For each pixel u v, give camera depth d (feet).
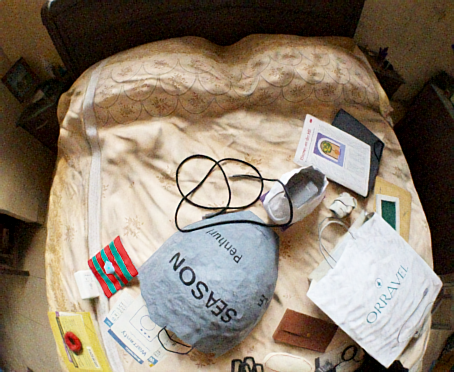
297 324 1.290
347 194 1.650
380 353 0.776
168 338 1.312
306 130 1.956
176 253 1.393
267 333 1.336
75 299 1.401
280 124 2.153
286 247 1.632
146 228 1.716
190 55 2.027
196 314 1.084
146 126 1.977
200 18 2.258
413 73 3.313
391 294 0.967
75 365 1.017
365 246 1.274
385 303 0.960
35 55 2.015
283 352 1.246
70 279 1.482
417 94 4.177
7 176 2.227
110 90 1.812
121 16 1.900
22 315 2.269
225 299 1.098
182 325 1.086
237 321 1.082
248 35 2.519
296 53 2.004
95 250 1.620
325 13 2.082
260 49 2.209
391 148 2.015
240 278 1.209
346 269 1.218
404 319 0.813
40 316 2.396
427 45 2.032
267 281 1.303
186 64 1.966
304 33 2.538
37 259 2.958
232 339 1.099
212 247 1.388
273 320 1.382
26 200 2.804
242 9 2.162
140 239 1.675
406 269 1.017
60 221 1.725
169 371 1.176
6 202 2.156
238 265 1.297
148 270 1.434
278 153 2.001
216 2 2.023
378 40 2.706
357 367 1.039
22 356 1.601
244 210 1.772
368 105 2.045
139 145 1.898
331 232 1.663
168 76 1.879
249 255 1.379
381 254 1.173
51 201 1.787
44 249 3.071
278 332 1.283
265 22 2.387
